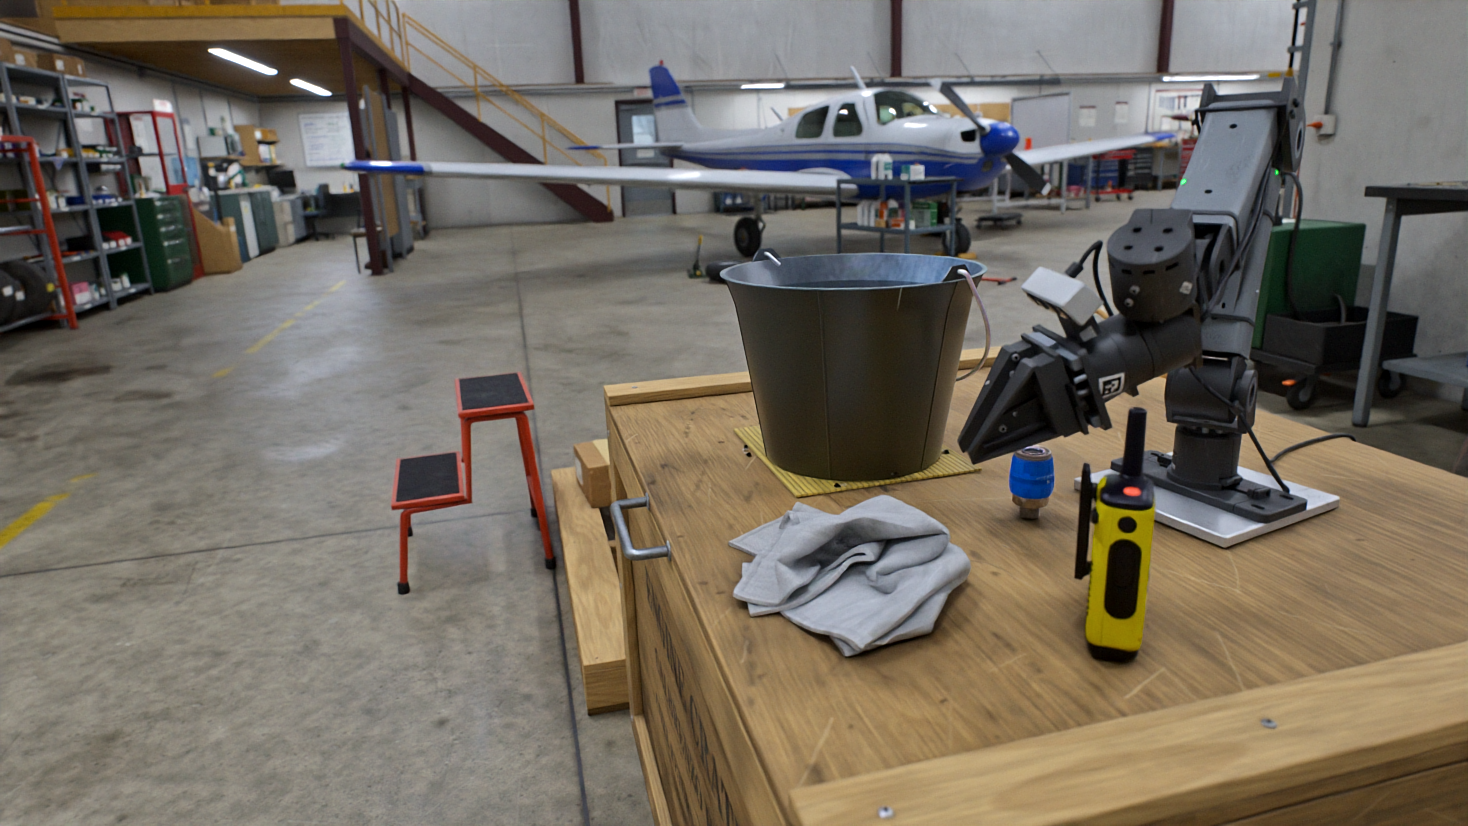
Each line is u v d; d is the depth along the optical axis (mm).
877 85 16758
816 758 573
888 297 936
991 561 834
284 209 13352
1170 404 911
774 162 10493
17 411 4423
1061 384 699
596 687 1808
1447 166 3574
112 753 1753
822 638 715
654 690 1349
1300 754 530
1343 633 688
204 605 2348
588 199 15563
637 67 16397
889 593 757
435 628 2190
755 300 1000
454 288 8178
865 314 947
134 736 1804
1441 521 876
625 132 16432
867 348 964
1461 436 3237
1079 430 711
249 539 2763
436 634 2162
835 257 1231
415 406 4223
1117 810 495
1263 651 669
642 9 16166
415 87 14428
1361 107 3909
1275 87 19562
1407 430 3326
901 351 971
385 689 1940
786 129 10243
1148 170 18631
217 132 11792
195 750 1754
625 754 1699
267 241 12383
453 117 14685
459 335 5927
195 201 10585
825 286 1228
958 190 8936
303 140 15068
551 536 2704
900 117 9917
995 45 18001
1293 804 535
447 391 4478
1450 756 558
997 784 517
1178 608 736
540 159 16124
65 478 3394
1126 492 633
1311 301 3788
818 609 737
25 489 3289
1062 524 908
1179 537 866
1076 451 1119
